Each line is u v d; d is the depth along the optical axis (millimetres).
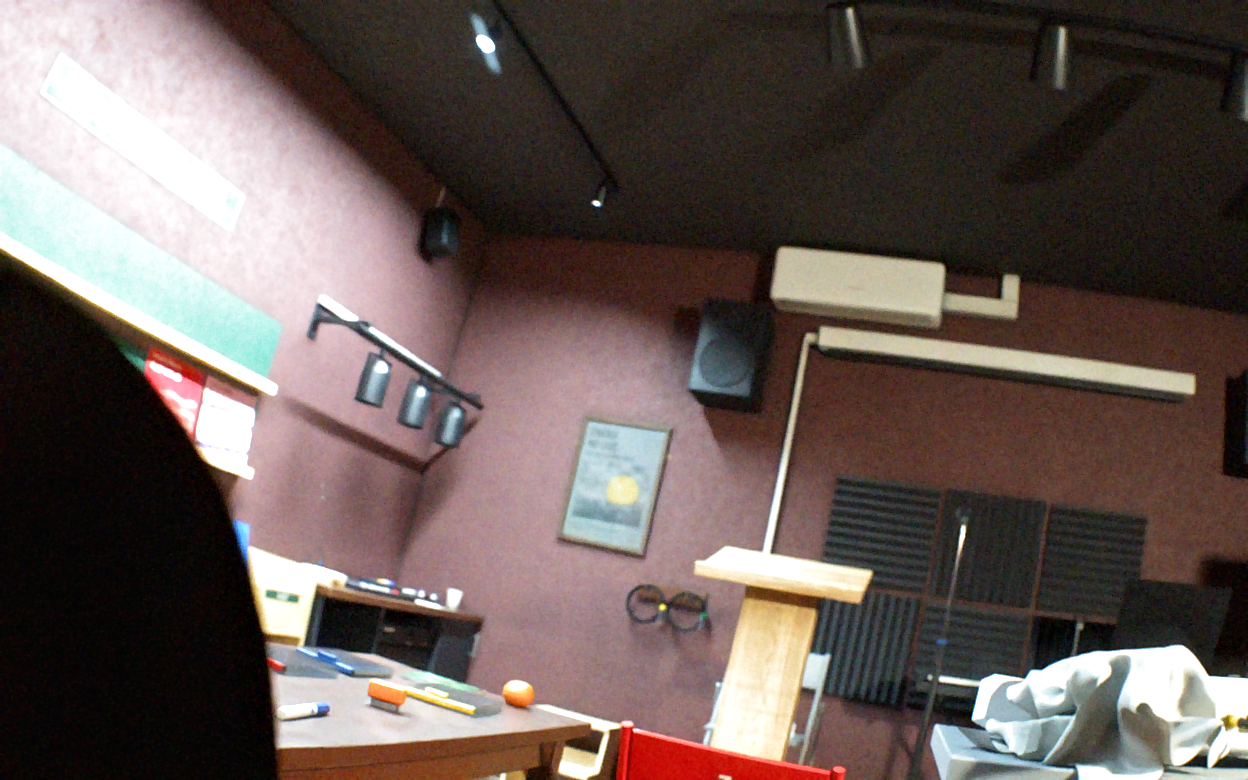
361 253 4038
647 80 3282
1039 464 3814
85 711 227
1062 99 2683
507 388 4775
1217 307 3687
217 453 3226
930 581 3816
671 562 4215
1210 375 3641
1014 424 3909
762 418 4301
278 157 3399
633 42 3056
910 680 3701
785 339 4389
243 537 3271
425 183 4446
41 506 210
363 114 3877
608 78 3324
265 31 3167
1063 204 3321
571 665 4198
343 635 3614
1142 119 2615
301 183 3564
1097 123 2736
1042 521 3712
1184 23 2092
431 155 4291
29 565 208
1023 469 3832
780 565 3022
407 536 4684
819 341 4218
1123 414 3745
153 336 2870
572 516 4425
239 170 3199
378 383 3731
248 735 292
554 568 4381
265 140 3307
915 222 3845
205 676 270
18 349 198
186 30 2771
